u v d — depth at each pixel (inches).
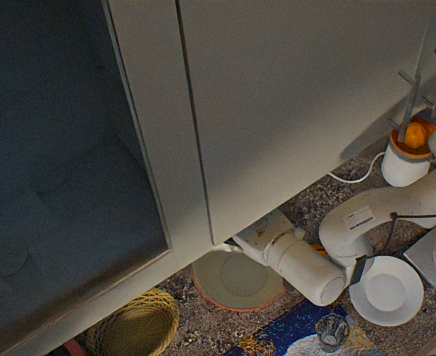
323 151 40.07
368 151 70.48
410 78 38.38
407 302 58.75
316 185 68.24
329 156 41.16
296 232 41.47
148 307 60.84
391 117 43.10
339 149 41.37
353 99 37.67
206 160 32.36
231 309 56.77
